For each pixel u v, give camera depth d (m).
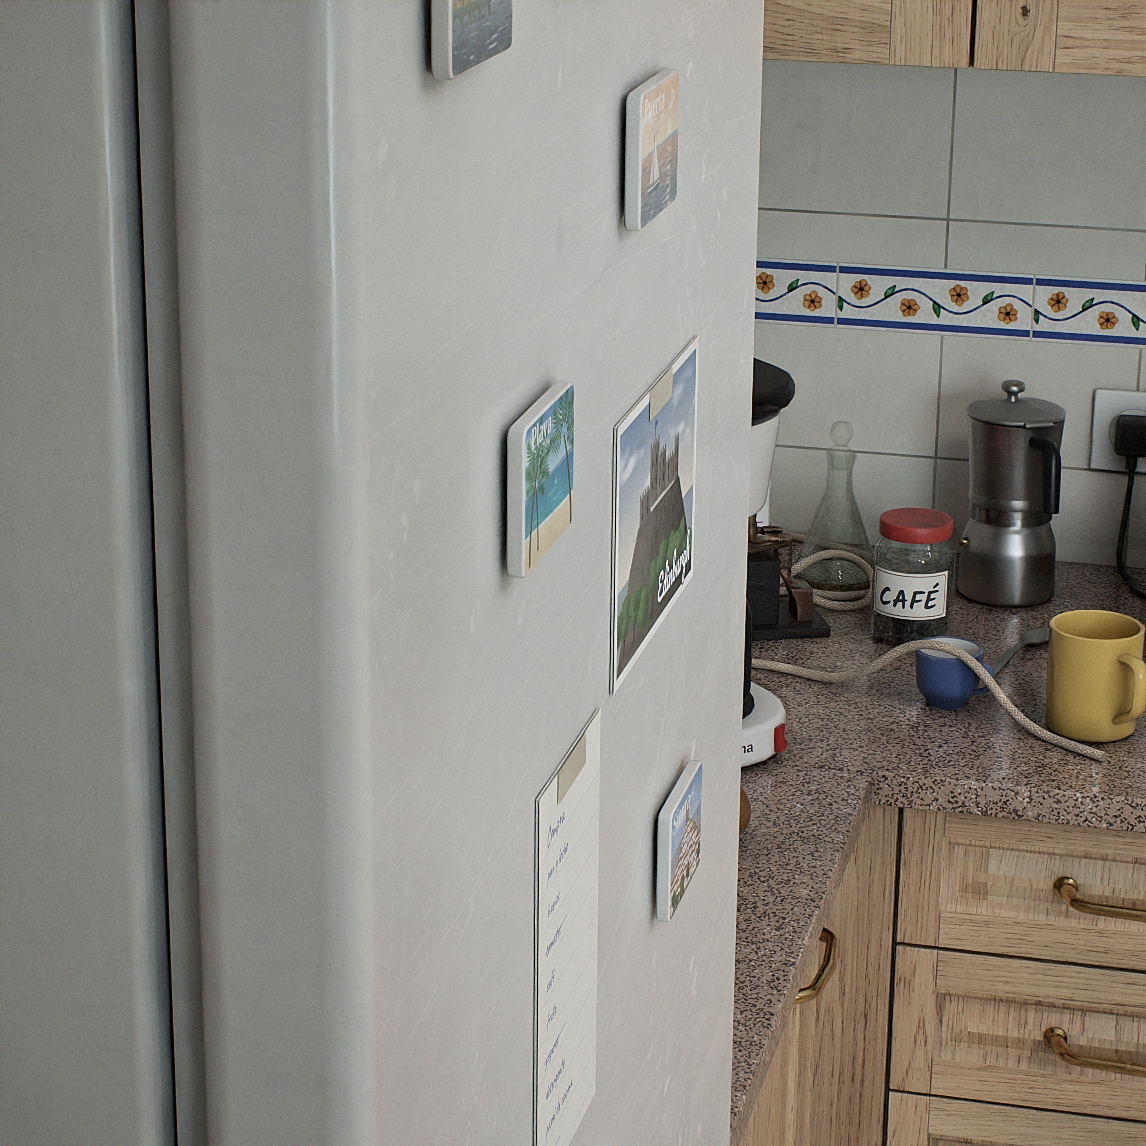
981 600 2.837
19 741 0.806
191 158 0.742
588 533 1.031
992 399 2.834
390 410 0.783
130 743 0.799
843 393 2.979
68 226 0.755
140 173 0.763
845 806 2.357
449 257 0.826
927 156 2.883
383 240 0.763
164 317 0.769
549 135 0.927
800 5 2.536
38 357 0.768
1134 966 2.467
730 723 1.358
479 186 0.851
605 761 1.092
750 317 1.317
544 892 1.004
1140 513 2.942
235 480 0.765
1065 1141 2.534
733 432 1.300
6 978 0.831
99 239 0.754
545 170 0.926
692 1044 1.332
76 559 0.784
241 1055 0.820
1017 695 2.604
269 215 0.740
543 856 0.998
